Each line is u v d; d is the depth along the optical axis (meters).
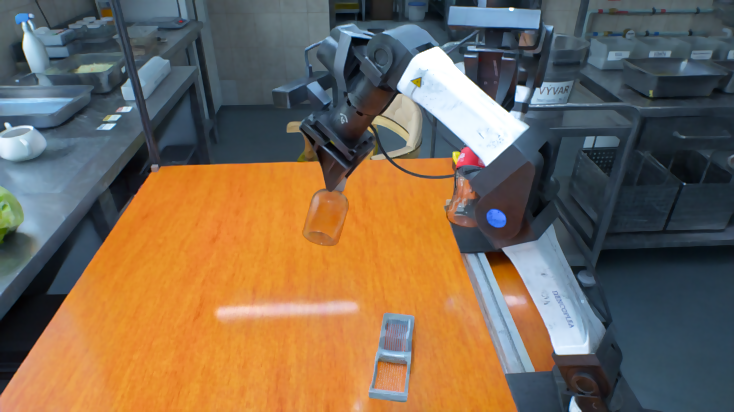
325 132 0.719
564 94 1.732
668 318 2.067
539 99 1.735
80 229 1.466
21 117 1.636
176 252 1.149
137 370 0.856
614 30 4.007
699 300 2.161
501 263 1.115
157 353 0.889
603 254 2.449
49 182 1.355
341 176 0.741
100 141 1.591
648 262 2.394
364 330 0.939
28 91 1.886
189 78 2.207
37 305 1.400
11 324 1.305
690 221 2.243
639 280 2.279
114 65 2.000
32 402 0.799
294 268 1.099
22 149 1.432
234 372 0.853
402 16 7.719
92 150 1.532
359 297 1.018
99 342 0.911
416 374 0.850
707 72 1.936
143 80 2.129
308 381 0.838
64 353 0.888
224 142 3.604
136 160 2.464
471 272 1.048
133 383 0.833
